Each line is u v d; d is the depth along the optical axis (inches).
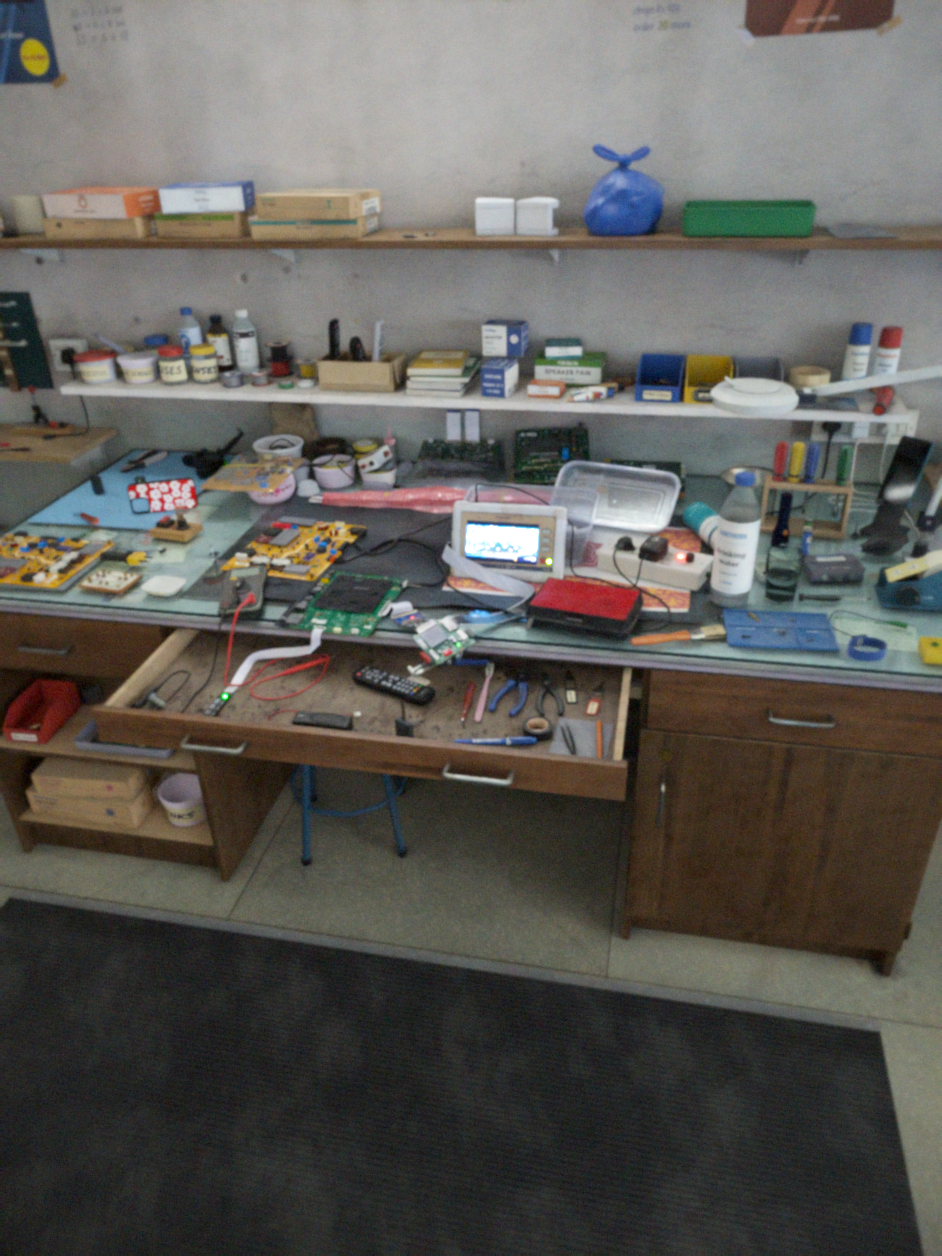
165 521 87.13
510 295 92.72
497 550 76.88
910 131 78.94
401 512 90.78
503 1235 62.25
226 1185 65.64
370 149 88.53
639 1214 63.19
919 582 70.57
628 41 79.86
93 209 88.68
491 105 84.51
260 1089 71.99
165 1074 73.29
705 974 80.25
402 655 74.06
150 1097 71.64
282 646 75.81
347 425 103.57
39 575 79.12
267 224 86.39
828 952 81.54
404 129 87.03
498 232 84.66
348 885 90.50
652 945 83.13
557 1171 65.88
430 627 69.08
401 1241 62.13
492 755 59.97
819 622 69.89
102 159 94.26
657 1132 68.14
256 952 83.56
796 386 87.12
